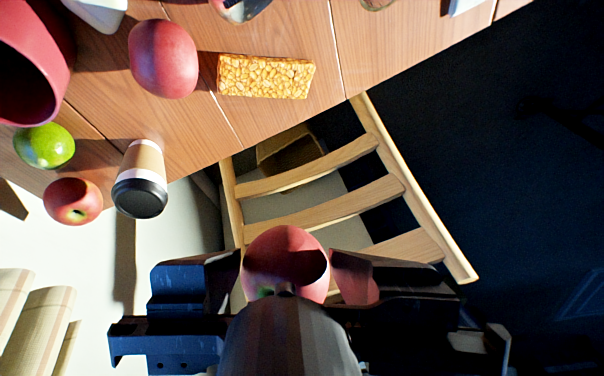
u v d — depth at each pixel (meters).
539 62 1.353
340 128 1.413
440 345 0.148
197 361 0.162
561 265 2.747
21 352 0.343
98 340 0.619
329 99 0.449
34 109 0.335
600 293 3.221
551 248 2.520
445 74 1.311
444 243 0.561
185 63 0.326
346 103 1.325
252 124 0.459
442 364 0.141
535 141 1.669
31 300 0.379
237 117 0.447
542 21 1.240
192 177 1.339
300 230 0.239
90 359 0.593
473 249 2.418
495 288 2.990
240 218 0.727
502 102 1.461
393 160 0.659
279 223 0.703
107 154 0.466
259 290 0.225
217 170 1.490
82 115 0.422
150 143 0.449
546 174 1.871
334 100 0.451
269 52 0.390
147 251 0.851
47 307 0.372
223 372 0.112
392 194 0.630
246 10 0.306
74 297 0.398
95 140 0.447
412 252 0.581
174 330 0.160
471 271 0.535
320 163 0.741
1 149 0.445
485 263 2.606
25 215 0.582
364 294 0.167
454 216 2.067
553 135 1.658
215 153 0.488
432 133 1.523
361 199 0.660
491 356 0.138
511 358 4.834
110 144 0.455
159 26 0.318
